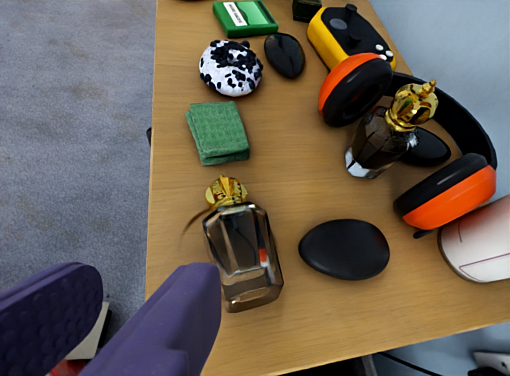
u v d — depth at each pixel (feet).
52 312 0.239
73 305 0.265
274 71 1.228
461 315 0.827
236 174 0.929
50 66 3.339
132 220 2.604
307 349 0.709
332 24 1.260
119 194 2.706
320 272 0.776
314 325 0.740
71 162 2.780
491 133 1.153
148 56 3.726
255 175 0.941
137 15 4.113
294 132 1.070
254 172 0.946
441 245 0.922
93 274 0.294
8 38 3.439
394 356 1.842
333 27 1.259
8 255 2.280
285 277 0.789
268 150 1.004
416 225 0.867
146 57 3.710
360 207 0.953
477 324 0.823
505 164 1.108
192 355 0.196
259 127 1.050
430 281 0.864
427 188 0.774
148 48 3.804
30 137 2.835
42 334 0.228
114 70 3.493
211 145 0.906
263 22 1.317
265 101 1.125
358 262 0.775
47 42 3.523
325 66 1.314
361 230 0.827
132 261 2.427
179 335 0.174
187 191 0.866
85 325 0.281
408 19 1.556
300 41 1.378
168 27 1.247
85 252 2.395
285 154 1.009
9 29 3.516
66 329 0.254
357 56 0.928
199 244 0.792
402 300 0.818
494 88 1.132
